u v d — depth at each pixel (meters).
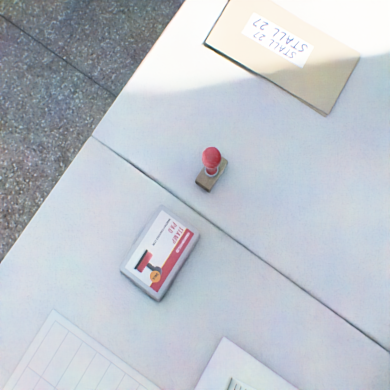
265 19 0.988
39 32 2.096
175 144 0.939
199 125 0.947
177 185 0.921
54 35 2.092
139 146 0.939
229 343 0.846
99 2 2.124
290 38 0.978
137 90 0.965
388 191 0.911
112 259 0.892
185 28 0.993
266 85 0.963
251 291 0.875
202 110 0.953
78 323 0.868
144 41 2.078
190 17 0.998
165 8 2.112
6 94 2.036
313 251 0.889
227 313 0.867
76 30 2.096
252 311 0.867
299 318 0.863
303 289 0.878
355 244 0.890
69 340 0.860
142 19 2.102
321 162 0.926
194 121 0.949
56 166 1.963
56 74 2.052
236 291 0.876
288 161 0.927
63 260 0.893
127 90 0.965
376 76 0.963
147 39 2.080
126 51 2.070
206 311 0.869
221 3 1.004
